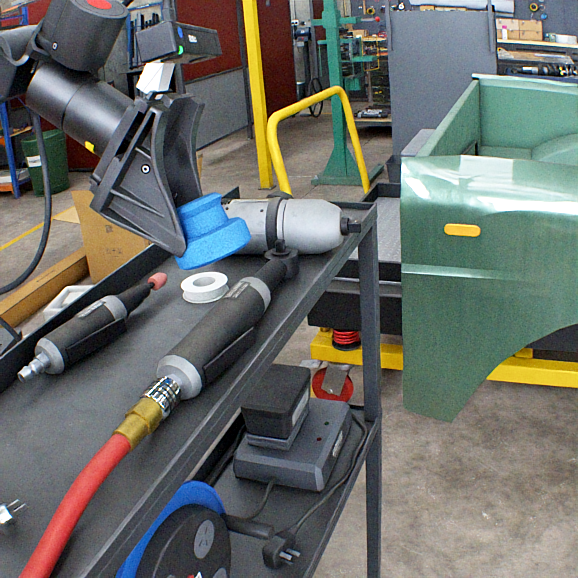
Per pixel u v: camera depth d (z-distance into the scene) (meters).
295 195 4.420
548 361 1.777
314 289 0.646
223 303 0.551
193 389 0.473
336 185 4.571
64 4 0.433
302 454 0.875
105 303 0.584
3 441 0.442
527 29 7.170
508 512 1.559
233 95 6.024
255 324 0.594
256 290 0.583
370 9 8.264
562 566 1.340
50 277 3.136
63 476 0.404
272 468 0.870
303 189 4.544
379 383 0.986
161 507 0.387
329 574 1.441
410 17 3.986
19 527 0.353
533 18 7.447
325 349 2.001
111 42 0.456
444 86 4.128
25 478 0.401
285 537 0.745
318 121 7.149
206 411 0.471
